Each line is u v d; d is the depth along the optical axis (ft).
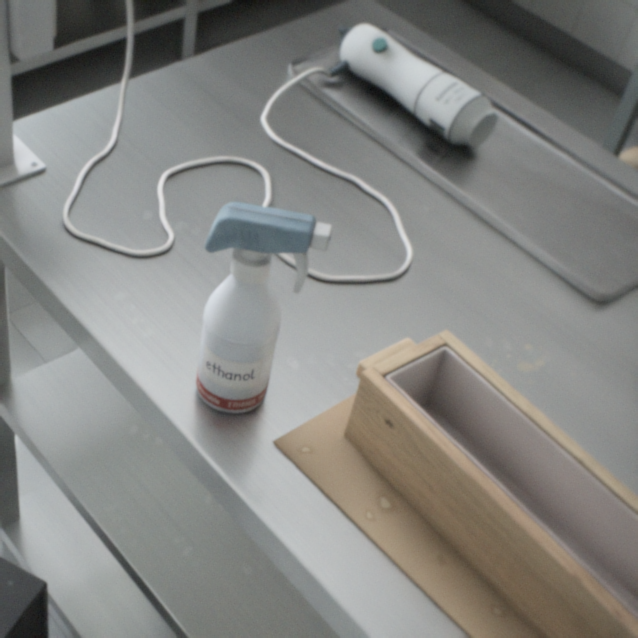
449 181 4.060
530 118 4.366
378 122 4.291
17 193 3.935
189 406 3.300
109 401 4.872
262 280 2.962
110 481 4.581
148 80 4.441
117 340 3.471
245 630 4.144
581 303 3.665
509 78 9.724
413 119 4.314
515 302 3.656
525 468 3.017
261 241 2.861
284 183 4.031
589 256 3.810
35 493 5.863
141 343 3.466
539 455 2.949
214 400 3.259
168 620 4.225
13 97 9.245
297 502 3.080
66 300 3.582
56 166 4.047
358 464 3.166
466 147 4.204
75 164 4.059
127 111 4.294
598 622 2.604
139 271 3.687
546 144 4.232
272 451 3.198
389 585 2.913
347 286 3.677
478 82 4.523
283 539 2.998
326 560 2.957
